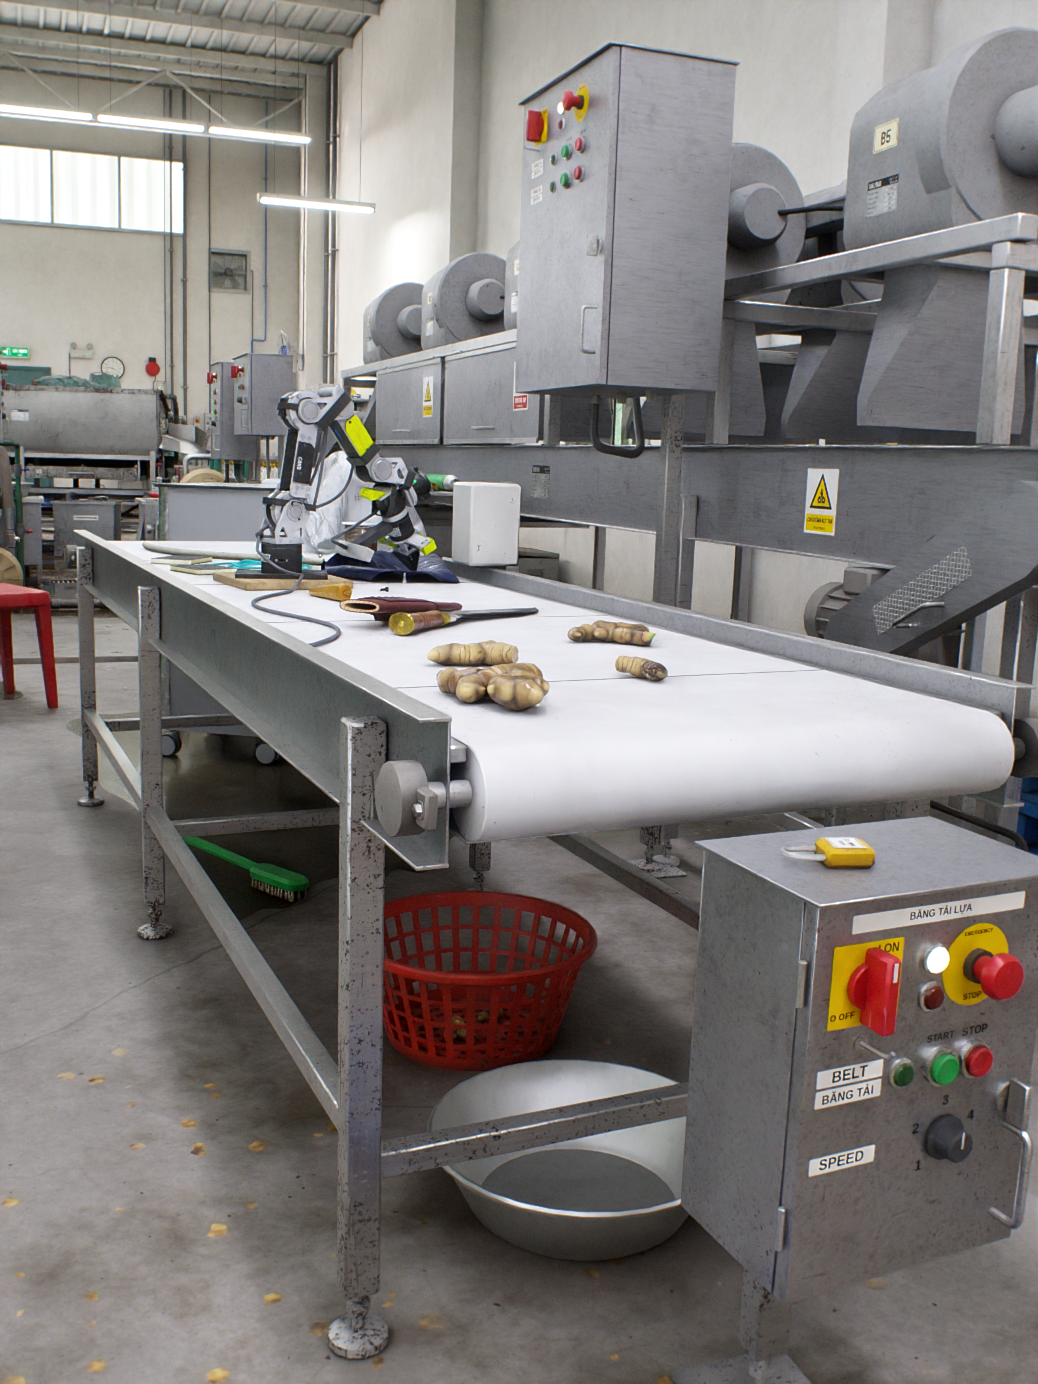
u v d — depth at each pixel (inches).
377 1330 56.96
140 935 103.83
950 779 54.67
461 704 54.60
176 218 719.61
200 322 734.85
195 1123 75.39
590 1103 60.36
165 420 503.74
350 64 619.40
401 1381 54.60
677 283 105.72
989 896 43.56
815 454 103.35
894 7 222.89
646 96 101.90
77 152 694.30
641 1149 73.02
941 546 79.44
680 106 103.03
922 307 95.16
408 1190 69.26
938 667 61.72
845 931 41.17
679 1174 70.39
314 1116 76.76
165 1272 61.36
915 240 88.01
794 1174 42.30
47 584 350.15
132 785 108.78
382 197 572.14
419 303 235.16
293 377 276.65
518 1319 58.94
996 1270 63.58
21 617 297.18
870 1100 42.99
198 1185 68.93
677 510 119.50
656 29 324.04
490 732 49.16
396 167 549.70
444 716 45.81
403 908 92.92
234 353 744.53
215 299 735.38
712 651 73.05
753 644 74.75
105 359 719.08
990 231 81.09
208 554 125.28
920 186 92.95
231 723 147.38
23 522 340.95
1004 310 80.44
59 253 702.34
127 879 118.09
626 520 136.31
